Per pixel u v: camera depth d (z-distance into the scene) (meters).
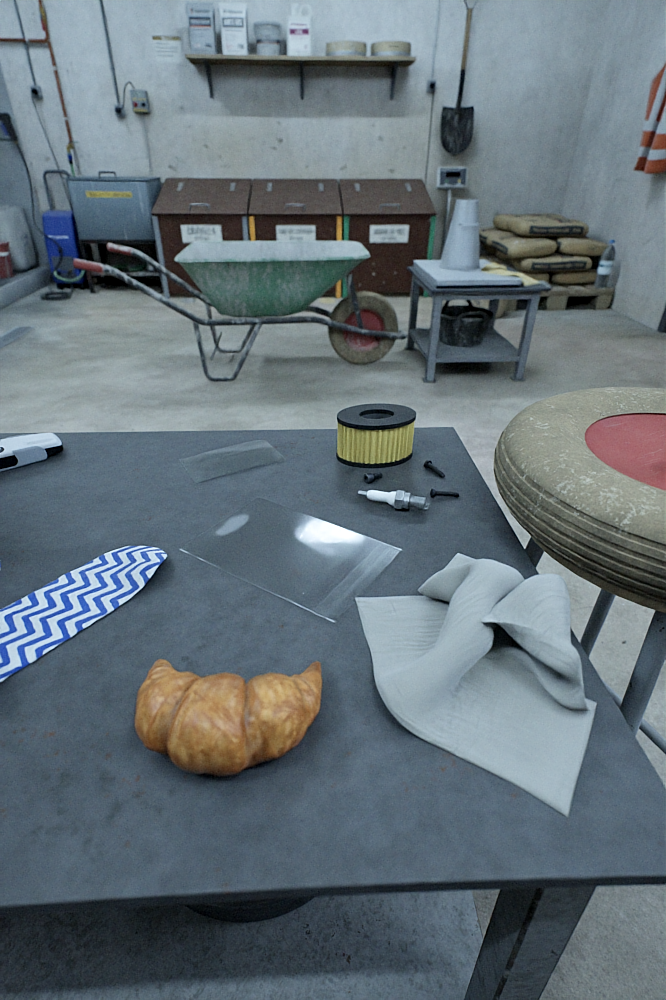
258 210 4.145
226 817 0.330
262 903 0.567
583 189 4.500
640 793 0.344
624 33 3.949
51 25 4.084
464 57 4.171
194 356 3.134
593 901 0.839
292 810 0.334
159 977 0.602
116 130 4.418
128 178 4.166
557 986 0.756
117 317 3.889
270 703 0.344
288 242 2.940
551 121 4.509
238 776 0.352
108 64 4.206
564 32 4.224
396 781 0.349
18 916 0.651
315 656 0.436
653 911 0.830
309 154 4.550
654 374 2.869
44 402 2.528
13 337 3.429
